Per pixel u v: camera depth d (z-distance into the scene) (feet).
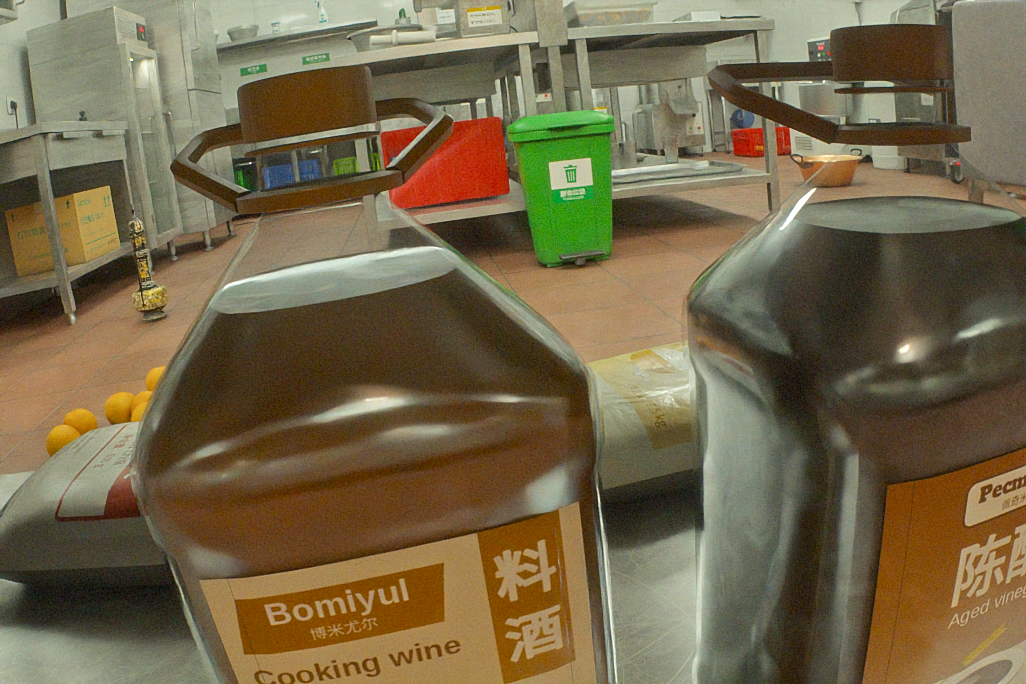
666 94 20.466
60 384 6.229
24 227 9.359
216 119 14.699
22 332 8.950
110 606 1.707
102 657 1.502
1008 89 4.602
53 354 7.429
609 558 1.760
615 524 1.906
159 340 7.362
